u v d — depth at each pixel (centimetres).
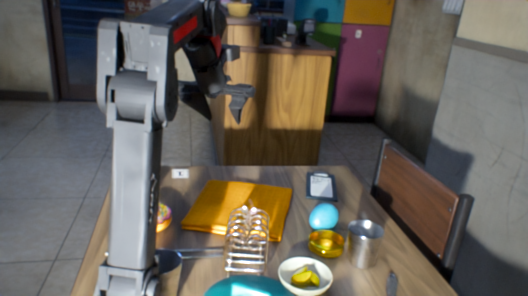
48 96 425.2
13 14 397.2
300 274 82.2
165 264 78.7
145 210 57.9
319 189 121.9
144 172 56.8
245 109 242.0
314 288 82.1
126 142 56.3
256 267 87.6
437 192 100.6
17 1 394.2
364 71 417.9
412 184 110.3
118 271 59.2
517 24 126.3
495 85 133.4
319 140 256.1
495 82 133.4
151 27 53.5
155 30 53.4
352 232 87.9
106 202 107.5
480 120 139.4
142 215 57.9
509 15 129.4
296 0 384.5
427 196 104.3
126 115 56.3
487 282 136.4
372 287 84.8
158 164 59.8
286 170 133.5
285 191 116.8
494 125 133.4
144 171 56.8
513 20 127.8
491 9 136.6
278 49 233.1
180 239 94.8
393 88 401.4
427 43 347.9
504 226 129.3
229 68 232.5
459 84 150.0
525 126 122.0
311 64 238.9
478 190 140.0
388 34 413.6
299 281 81.1
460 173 148.7
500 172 130.8
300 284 81.4
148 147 56.3
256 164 255.1
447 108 156.2
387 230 105.0
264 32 241.2
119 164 57.0
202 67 81.0
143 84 54.7
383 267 91.1
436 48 335.6
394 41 401.5
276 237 96.1
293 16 390.6
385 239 101.2
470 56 144.8
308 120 250.4
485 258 137.1
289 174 130.9
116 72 56.2
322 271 85.0
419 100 357.3
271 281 47.2
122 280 60.2
